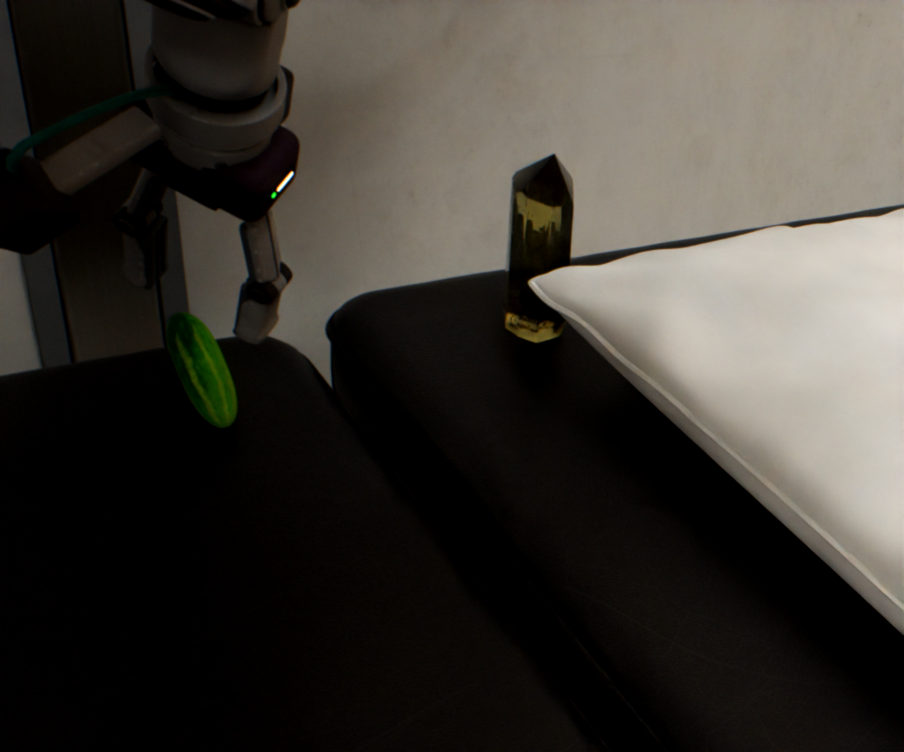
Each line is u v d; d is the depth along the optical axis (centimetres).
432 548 59.1
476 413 65.4
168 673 50.4
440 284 74.0
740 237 71.4
